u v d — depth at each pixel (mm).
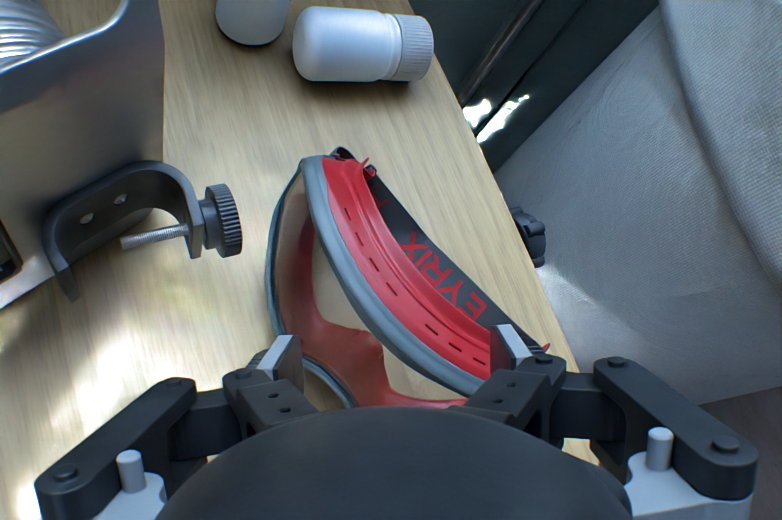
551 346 325
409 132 350
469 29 664
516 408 107
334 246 220
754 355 387
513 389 117
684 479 97
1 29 171
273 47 338
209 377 250
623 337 460
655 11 429
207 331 258
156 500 100
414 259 312
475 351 226
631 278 422
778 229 300
